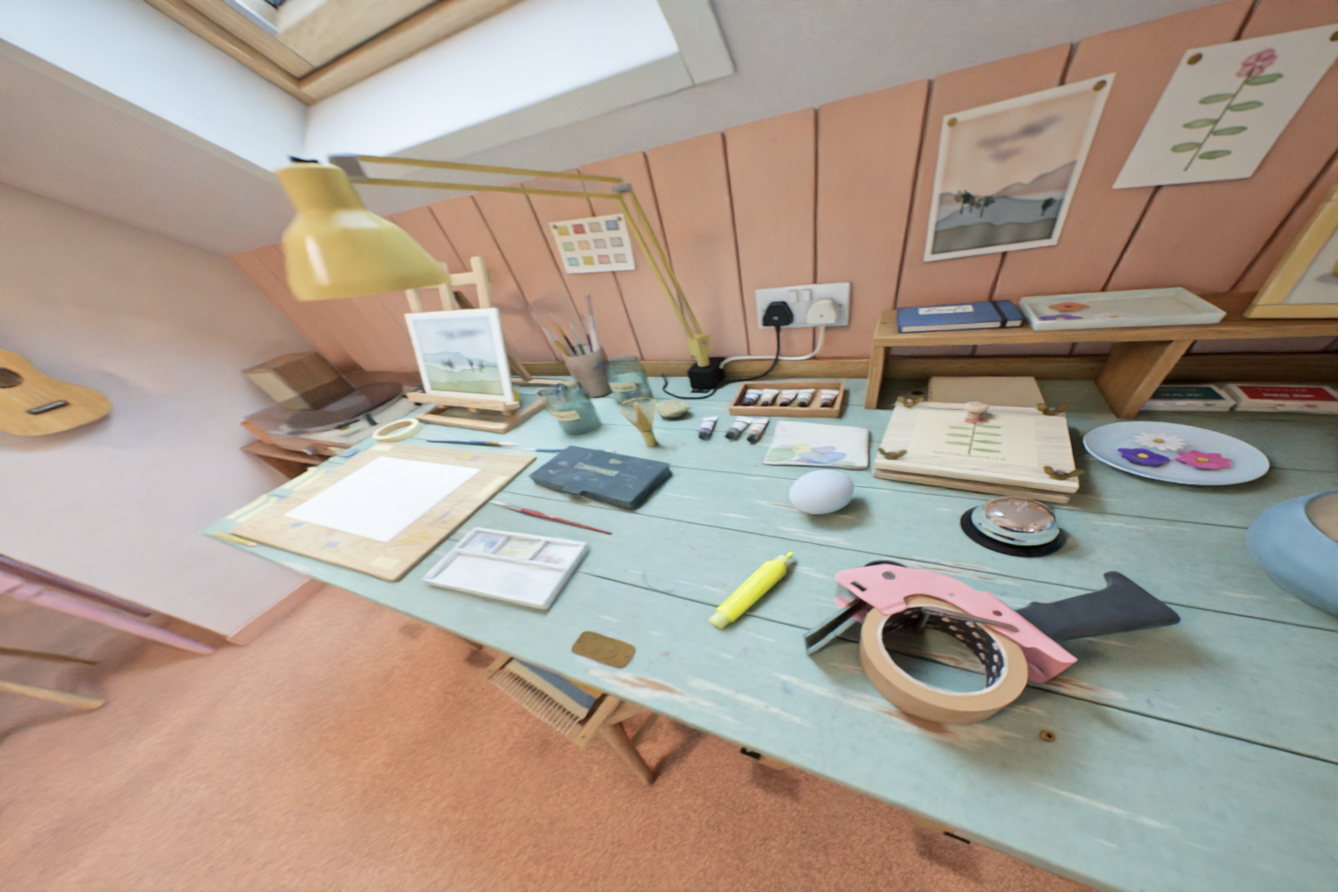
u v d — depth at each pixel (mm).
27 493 1010
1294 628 320
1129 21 405
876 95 507
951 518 467
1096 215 519
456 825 885
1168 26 402
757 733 325
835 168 574
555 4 548
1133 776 267
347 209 403
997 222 555
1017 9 404
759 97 528
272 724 1155
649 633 414
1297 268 412
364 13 628
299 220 397
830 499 469
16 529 1004
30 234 961
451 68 632
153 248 1120
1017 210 539
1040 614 325
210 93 694
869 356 766
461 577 519
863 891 706
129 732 1213
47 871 949
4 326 951
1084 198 511
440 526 611
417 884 816
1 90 638
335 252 394
